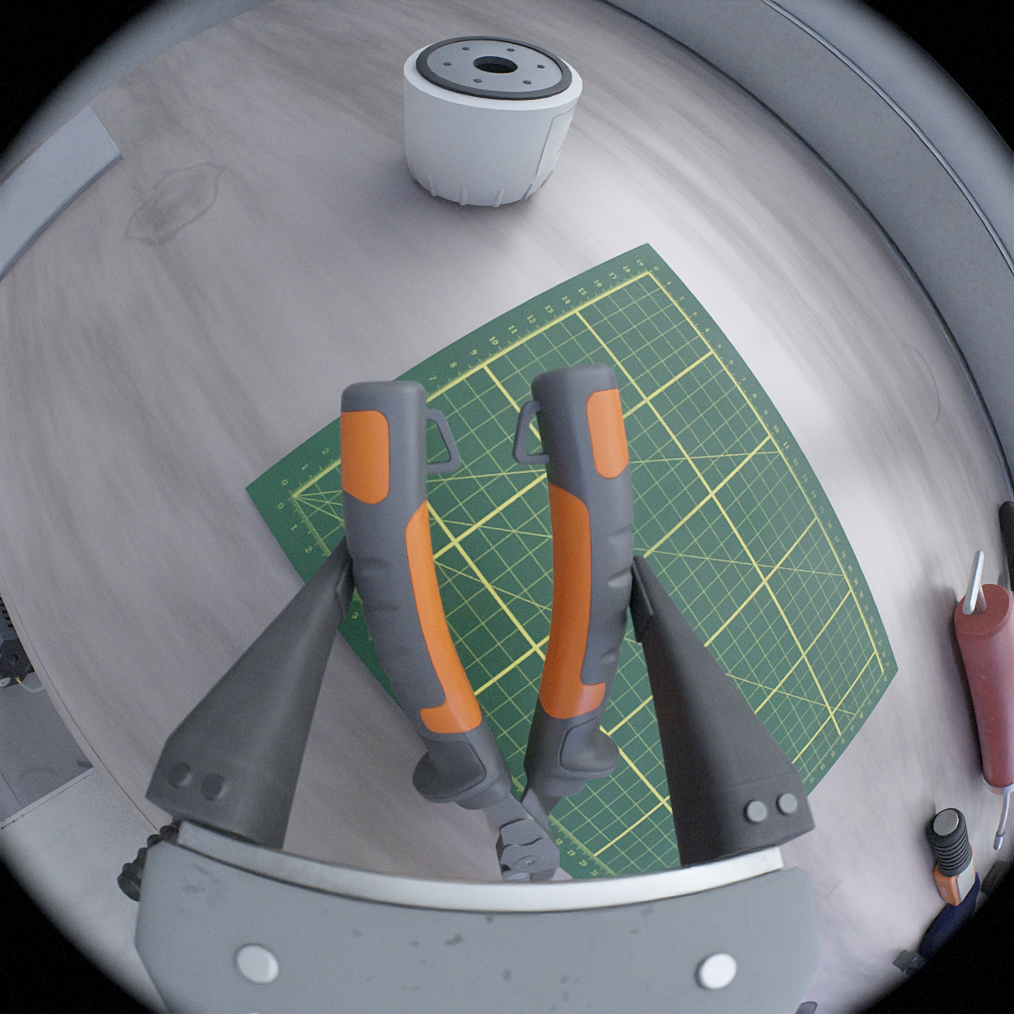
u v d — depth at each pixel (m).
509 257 0.183
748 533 0.182
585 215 0.193
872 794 0.186
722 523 0.180
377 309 0.170
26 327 0.136
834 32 0.150
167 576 0.144
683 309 0.191
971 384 0.261
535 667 0.161
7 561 0.124
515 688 0.159
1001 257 0.160
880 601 0.198
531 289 0.182
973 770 0.214
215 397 0.155
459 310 0.176
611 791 0.159
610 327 0.182
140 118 0.159
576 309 0.181
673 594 0.173
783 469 0.190
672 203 0.205
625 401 0.179
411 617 0.096
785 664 0.179
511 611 0.162
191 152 0.163
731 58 0.229
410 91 0.118
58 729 0.771
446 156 0.144
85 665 0.130
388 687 0.151
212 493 0.151
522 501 0.167
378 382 0.087
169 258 0.156
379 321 0.170
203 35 0.175
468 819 0.152
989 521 0.239
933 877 0.197
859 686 0.187
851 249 0.236
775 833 0.050
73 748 0.775
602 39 0.230
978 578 0.184
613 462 0.096
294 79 0.180
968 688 0.215
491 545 0.164
